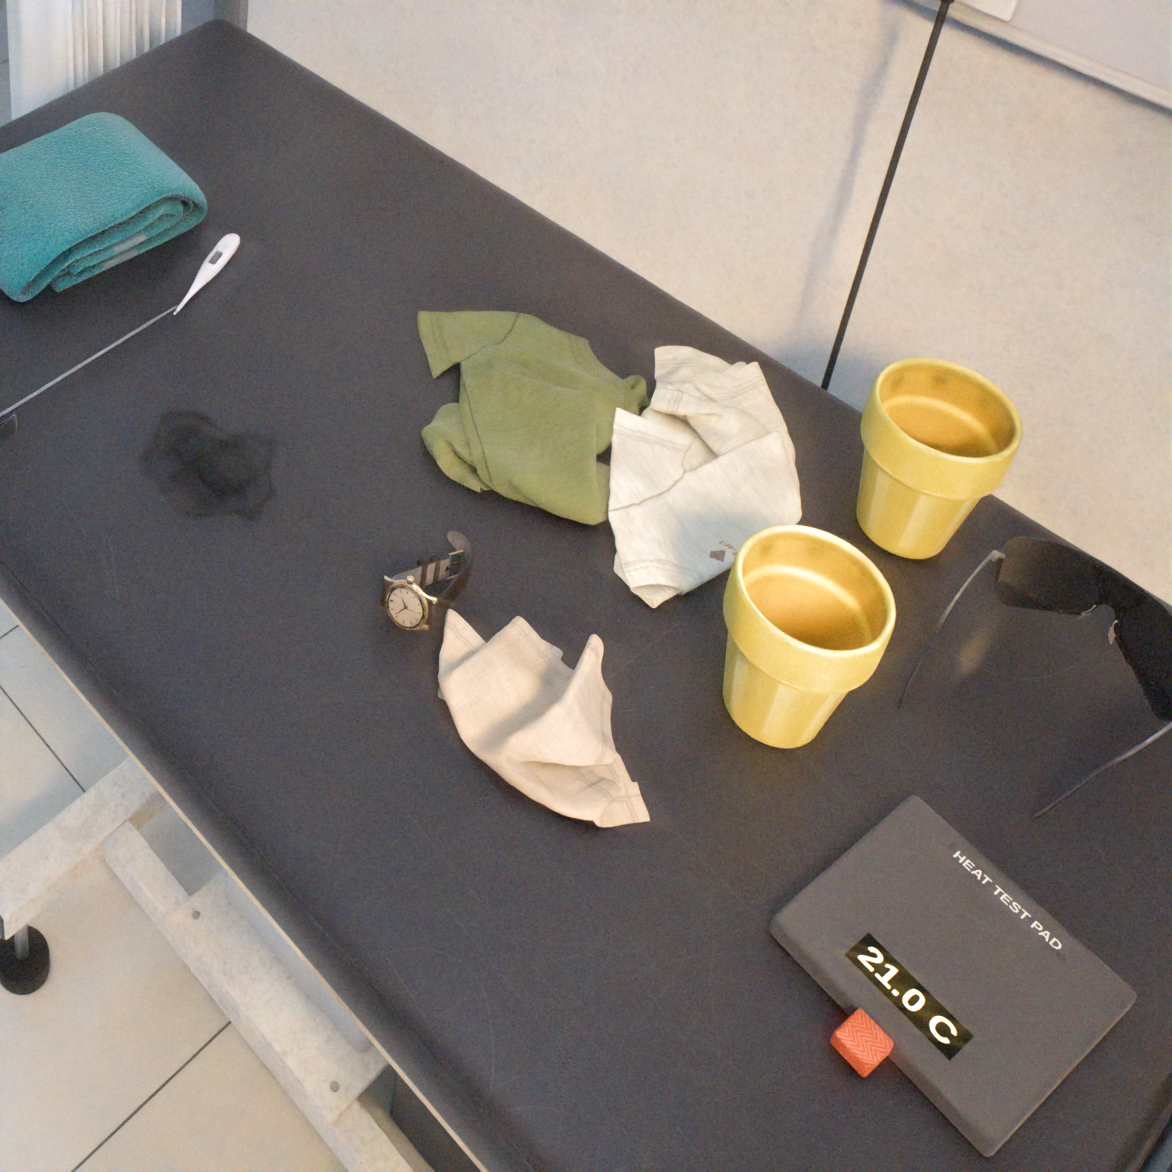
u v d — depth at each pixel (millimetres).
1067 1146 801
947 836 914
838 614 981
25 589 1131
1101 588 1003
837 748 983
